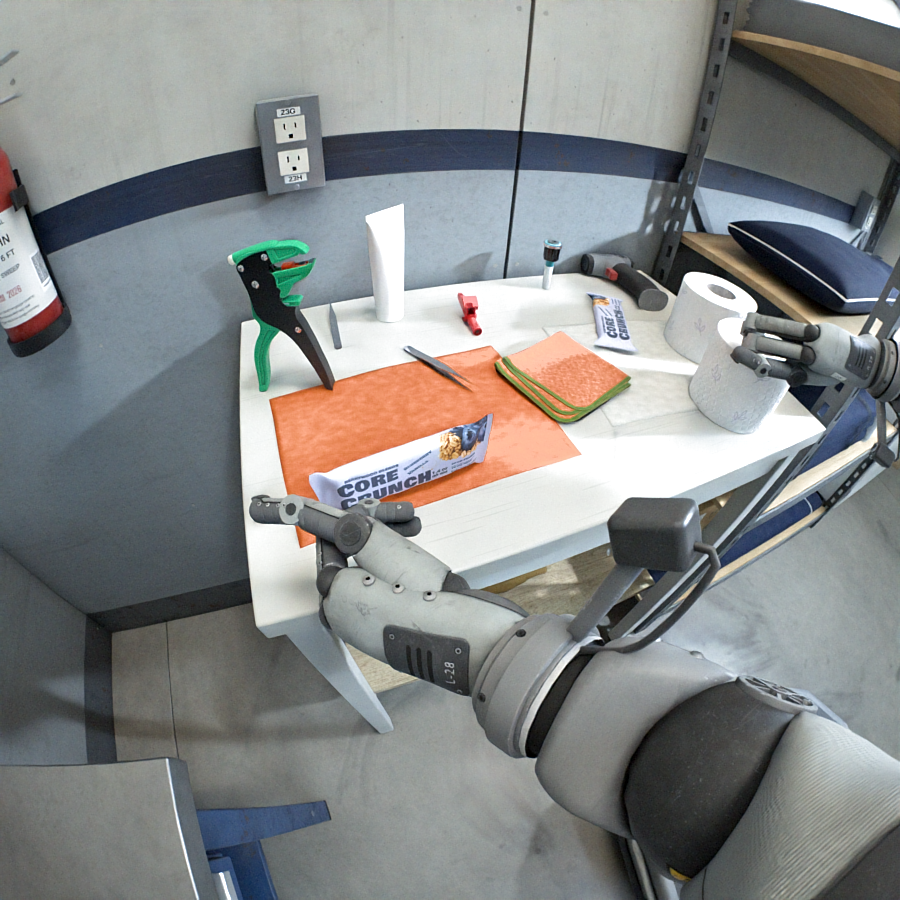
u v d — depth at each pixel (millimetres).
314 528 220
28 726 539
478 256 651
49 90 248
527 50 431
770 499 653
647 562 122
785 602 1191
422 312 598
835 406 492
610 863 728
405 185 529
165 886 199
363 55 381
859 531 1380
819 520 1366
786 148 630
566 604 898
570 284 688
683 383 520
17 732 498
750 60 453
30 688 598
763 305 997
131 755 813
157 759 276
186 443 700
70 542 739
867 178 740
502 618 175
